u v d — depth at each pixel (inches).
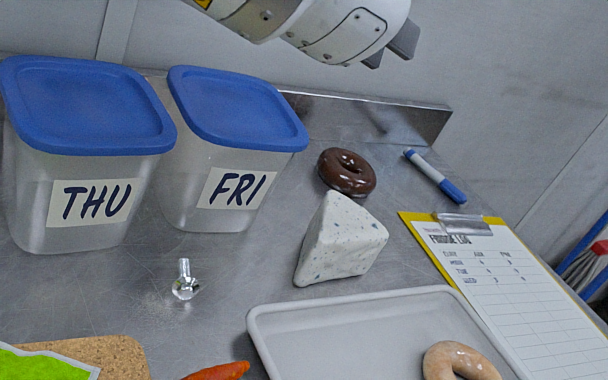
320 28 10.71
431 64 36.40
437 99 39.15
